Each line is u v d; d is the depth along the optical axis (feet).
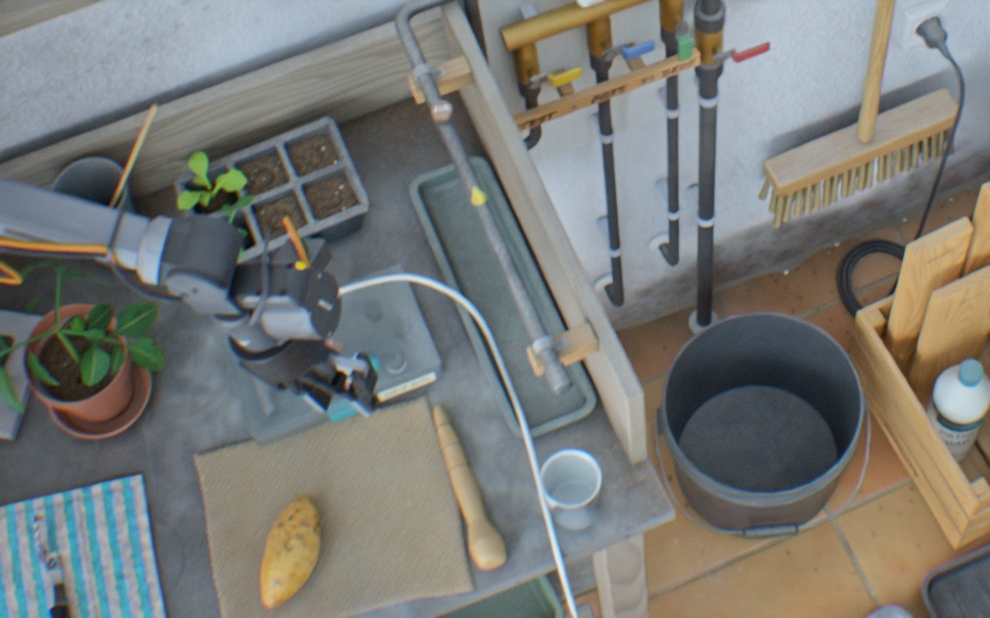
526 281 5.679
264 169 5.777
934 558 7.898
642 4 6.432
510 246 5.761
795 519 7.823
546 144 6.892
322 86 5.865
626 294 8.440
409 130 6.066
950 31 7.808
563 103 6.413
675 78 6.696
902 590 7.802
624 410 4.977
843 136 7.786
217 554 5.081
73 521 5.120
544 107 6.402
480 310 5.617
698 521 7.616
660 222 7.999
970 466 8.147
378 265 5.732
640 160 7.481
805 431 8.292
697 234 7.886
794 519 7.813
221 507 5.178
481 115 5.746
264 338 4.624
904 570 7.864
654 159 7.527
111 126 5.583
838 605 7.760
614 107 6.902
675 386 7.872
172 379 5.455
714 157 7.299
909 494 8.103
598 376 5.263
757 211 8.344
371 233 5.808
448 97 6.153
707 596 7.792
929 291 7.680
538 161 6.966
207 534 5.126
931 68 8.015
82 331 5.146
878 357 7.879
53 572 4.994
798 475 8.149
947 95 7.921
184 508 5.178
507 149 5.397
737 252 8.604
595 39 6.226
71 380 5.164
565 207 7.500
